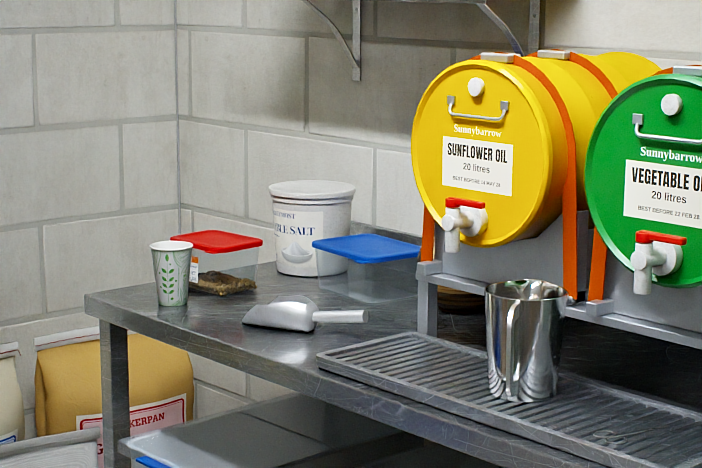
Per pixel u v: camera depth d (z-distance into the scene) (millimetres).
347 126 2892
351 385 2006
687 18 2222
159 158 3355
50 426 3002
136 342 3141
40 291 3187
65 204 3196
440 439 1868
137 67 3273
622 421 1802
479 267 2149
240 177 3206
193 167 3347
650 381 2033
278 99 3060
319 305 2485
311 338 2262
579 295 2013
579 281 2008
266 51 3071
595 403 1872
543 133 1929
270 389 3221
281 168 3082
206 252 2507
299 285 2643
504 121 1987
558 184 1966
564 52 2096
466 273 2173
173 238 2593
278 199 2702
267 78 3080
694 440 1726
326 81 2926
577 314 1979
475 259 2154
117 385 2577
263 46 3077
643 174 1811
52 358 3015
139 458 2422
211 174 3293
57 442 2725
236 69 3164
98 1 3174
